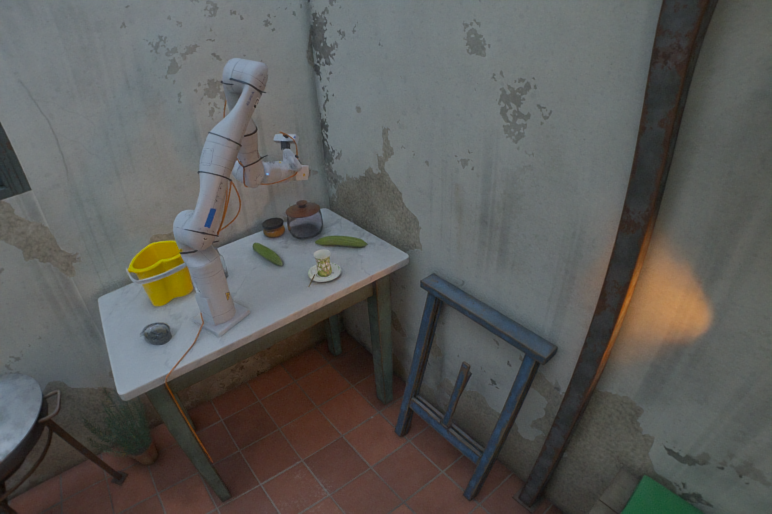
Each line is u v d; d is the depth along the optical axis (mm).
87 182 1156
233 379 1878
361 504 1376
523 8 760
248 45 1308
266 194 1611
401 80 1161
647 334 810
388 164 1373
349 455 1566
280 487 1446
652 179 625
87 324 1327
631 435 925
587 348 879
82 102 1049
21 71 916
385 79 1215
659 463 871
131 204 1284
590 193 822
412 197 1338
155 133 1242
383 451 1574
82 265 1243
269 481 1469
